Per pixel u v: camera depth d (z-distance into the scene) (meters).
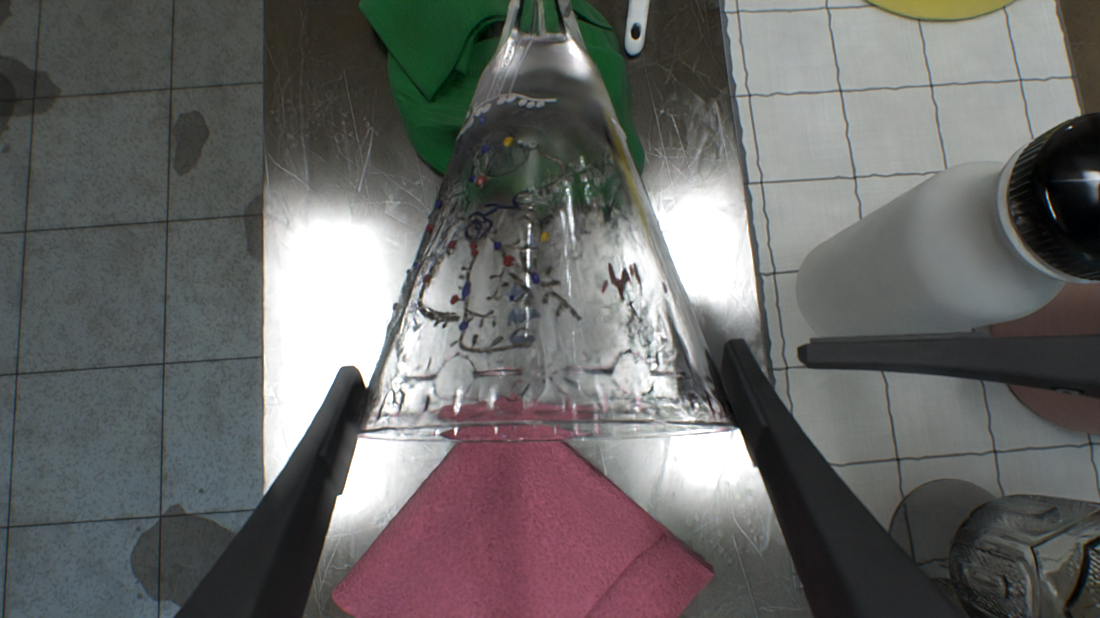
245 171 1.224
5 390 1.159
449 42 0.349
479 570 0.336
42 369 1.165
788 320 0.371
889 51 0.397
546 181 0.120
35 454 1.141
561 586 0.335
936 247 0.241
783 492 0.108
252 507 1.127
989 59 0.396
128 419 1.151
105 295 1.186
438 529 0.331
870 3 0.402
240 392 1.158
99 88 1.251
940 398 0.364
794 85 0.394
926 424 0.361
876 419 0.362
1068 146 0.192
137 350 1.170
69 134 1.236
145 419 1.151
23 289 1.188
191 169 1.225
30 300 1.185
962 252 0.235
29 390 1.159
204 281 1.190
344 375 0.135
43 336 1.174
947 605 0.082
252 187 1.219
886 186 0.383
